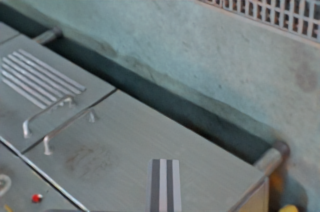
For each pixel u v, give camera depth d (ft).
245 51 4.014
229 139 4.844
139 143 4.219
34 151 4.283
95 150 4.211
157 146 4.166
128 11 4.940
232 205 3.603
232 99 4.473
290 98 3.925
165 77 5.089
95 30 5.633
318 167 4.117
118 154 4.145
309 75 3.652
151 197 0.679
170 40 4.684
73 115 4.607
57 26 6.280
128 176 3.938
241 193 3.679
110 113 4.572
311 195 4.380
